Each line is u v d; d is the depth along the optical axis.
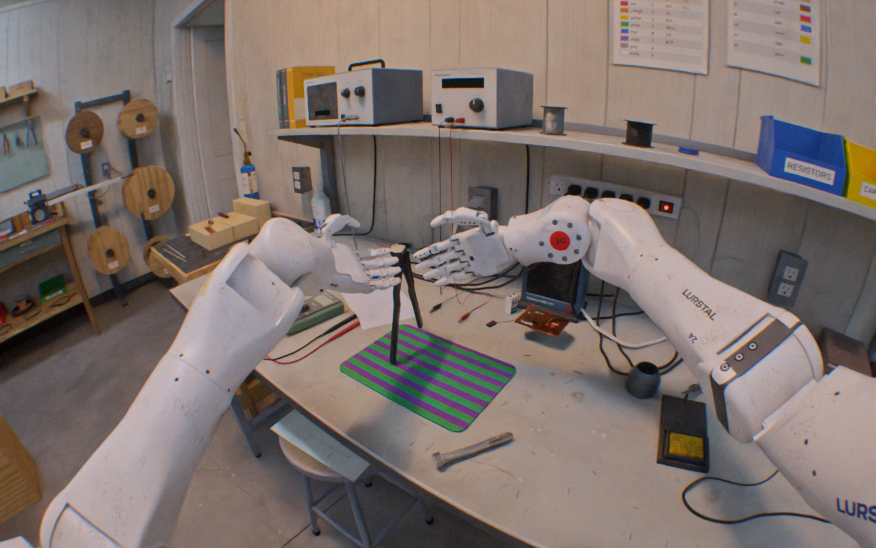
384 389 0.682
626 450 0.539
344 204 1.458
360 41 1.131
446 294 1.017
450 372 0.727
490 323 0.879
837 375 0.162
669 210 0.781
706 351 0.277
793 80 0.531
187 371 0.281
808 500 0.142
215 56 2.260
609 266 0.475
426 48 1.013
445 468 0.529
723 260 0.770
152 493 0.210
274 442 1.477
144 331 2.171
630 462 0.516
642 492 0.463
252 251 0.413
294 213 1.687
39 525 0.758
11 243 1.380
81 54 1.762
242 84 1.613
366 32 1.104
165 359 0.286
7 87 1.313
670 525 0.404
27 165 1.660
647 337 0.819
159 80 2.336
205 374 0.292
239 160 1.832
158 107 2.489
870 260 0.533
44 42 1.444
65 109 1.819
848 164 0.392
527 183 0.985
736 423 0.242
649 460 0.514
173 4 1.870
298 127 1.112
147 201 2.316
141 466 0.216
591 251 0.526
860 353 0.494
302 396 0.661
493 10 0.860
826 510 0.121
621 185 0.846
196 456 0.266
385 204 1.334
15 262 1.443
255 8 1.374
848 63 0.431
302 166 1.498
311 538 1.088
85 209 2.206
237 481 1.265
